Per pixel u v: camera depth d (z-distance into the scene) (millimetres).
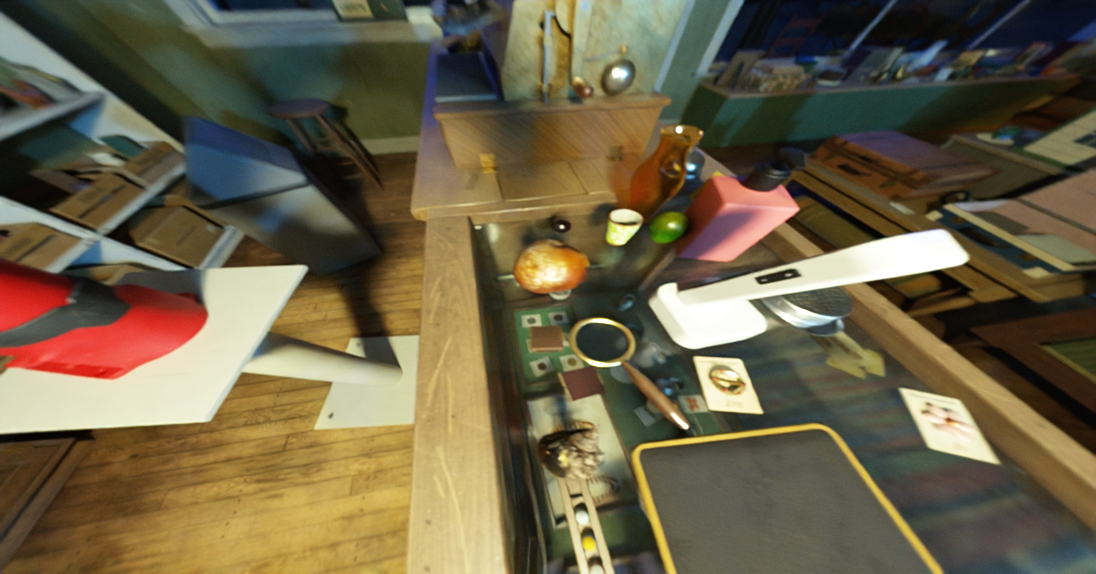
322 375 723
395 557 778
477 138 508
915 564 186
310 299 1376
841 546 192
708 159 590
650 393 260
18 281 290
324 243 1311
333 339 1229
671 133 680
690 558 189
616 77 459
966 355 1168
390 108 2103
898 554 189
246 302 468
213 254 1472
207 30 1543
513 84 462
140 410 355
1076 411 1022
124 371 383
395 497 865
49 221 962
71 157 1264
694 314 299
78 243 1026
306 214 1153
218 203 959
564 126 513
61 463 892
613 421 667
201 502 859
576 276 329
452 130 487
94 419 348
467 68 602
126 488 883
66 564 771
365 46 1743
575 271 326
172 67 1694
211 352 408
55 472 878
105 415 352
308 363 657
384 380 995
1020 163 1164
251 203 1015
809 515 203
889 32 3522
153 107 1632
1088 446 948
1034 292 906
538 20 390
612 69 452
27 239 917
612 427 676
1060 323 885
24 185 1120
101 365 364
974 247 1045
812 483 216
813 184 1503
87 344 343
